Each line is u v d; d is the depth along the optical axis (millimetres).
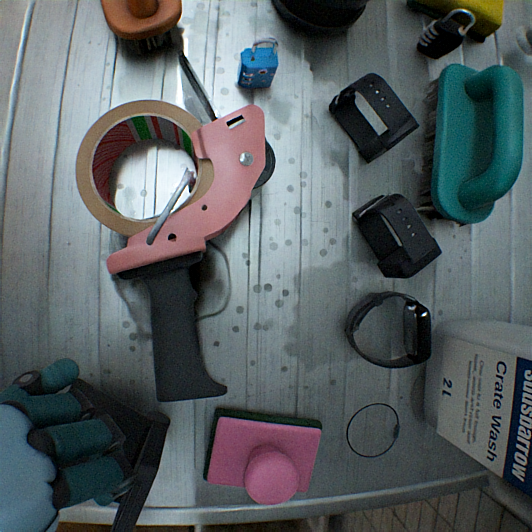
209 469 298
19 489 101
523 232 371
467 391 279
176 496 312
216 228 259
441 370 317
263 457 269
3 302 293
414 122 291
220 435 298
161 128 283
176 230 254
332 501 331
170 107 261
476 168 317
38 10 301
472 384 274
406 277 291
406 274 290
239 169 263
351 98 330
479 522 462
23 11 295
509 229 373
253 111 266
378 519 775
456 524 512
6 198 295
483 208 317
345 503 333
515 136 259
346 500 333
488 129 321
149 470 219
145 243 251
